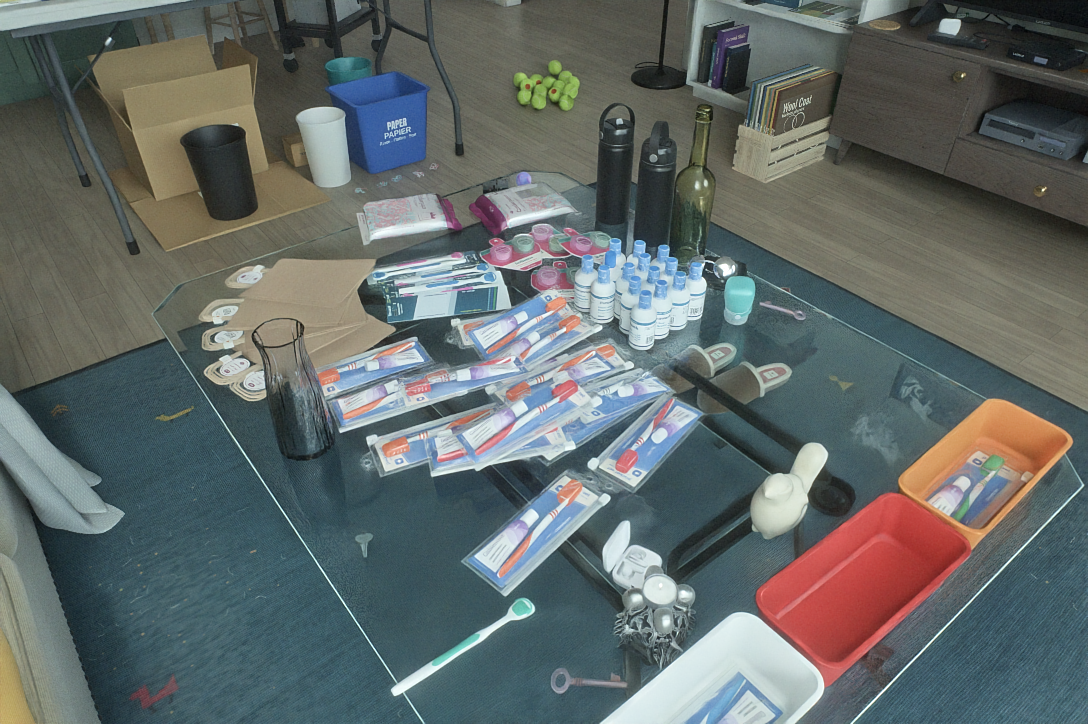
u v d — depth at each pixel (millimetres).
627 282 1332
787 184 2768
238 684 1286
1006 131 2391
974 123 2455
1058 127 2324
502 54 3972
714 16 3302
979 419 1091
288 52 3694
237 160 2452
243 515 1571
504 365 1183
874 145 2697
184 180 2684
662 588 834
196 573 1461
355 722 1235
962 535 907
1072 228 2503
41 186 2787
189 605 1406
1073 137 2261
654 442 1126
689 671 804
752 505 980
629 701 751
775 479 942
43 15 1914
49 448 1409
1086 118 2376
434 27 4367
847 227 2517
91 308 2172
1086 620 1372
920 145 2566
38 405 1832
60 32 3386
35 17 1906
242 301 1418
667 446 1120
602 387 1183
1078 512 1565
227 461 1691
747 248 2391
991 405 1096
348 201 2681
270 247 2435
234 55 2779
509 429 1051
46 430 1769
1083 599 1406
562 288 1453
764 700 816
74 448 1725
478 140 3095
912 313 2132
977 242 2436
